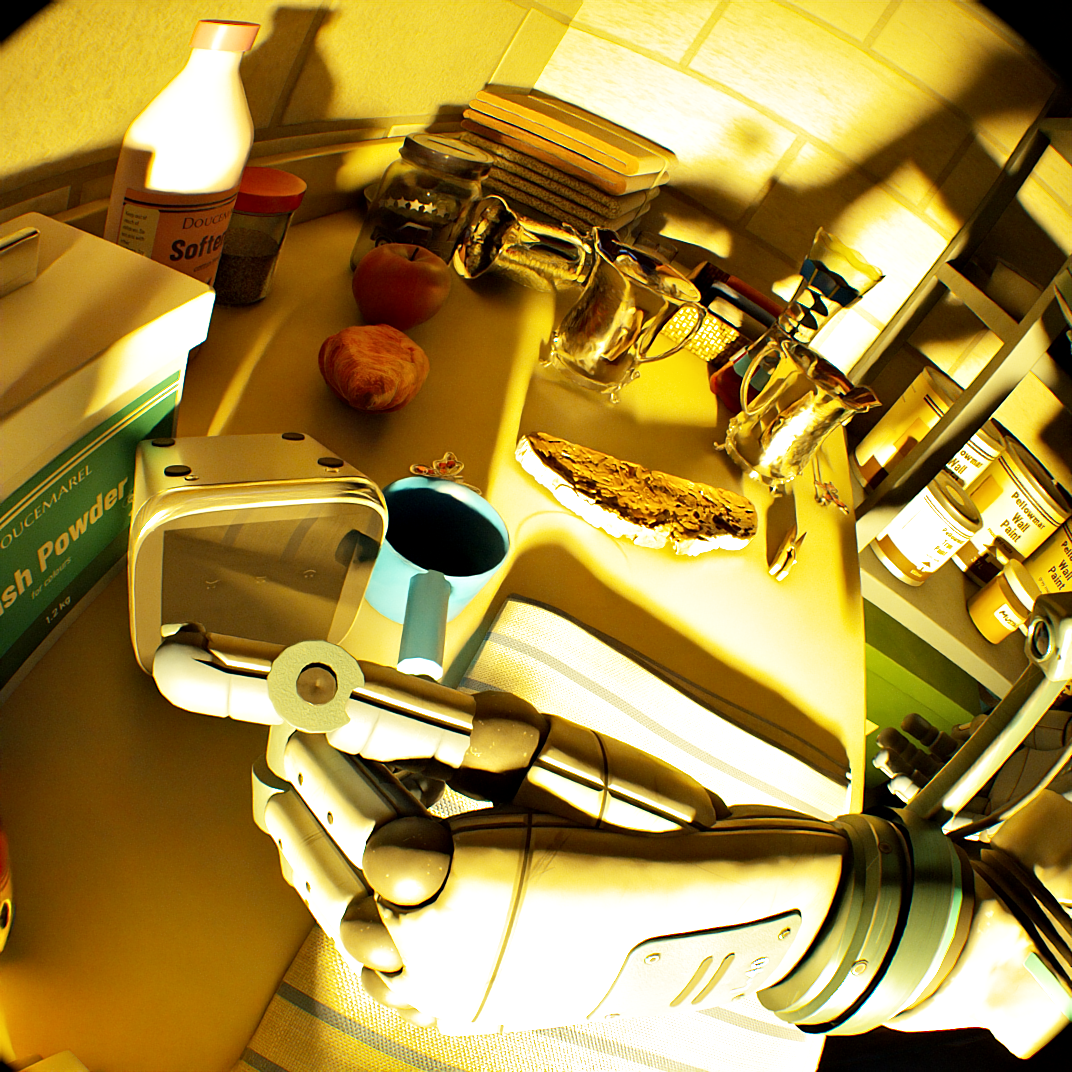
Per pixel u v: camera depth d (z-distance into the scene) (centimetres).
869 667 82.7
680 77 74.2
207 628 22.5
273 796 13.4
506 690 29.7
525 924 9.9
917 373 89.6
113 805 19.8
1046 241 66.5
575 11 70.5
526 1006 10.6
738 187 82.8
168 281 19.8
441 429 41.7
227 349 38.9
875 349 87.2
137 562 18.7
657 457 50.0
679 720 32.6
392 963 10.3
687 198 86.8
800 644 42.1
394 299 42.7
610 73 77.0
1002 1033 8.8
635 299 44.9
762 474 52.9
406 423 40.8
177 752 22.4
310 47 38.1
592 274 46.8
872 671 82.9
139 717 22.6
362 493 22.0
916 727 35.1
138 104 28.4
